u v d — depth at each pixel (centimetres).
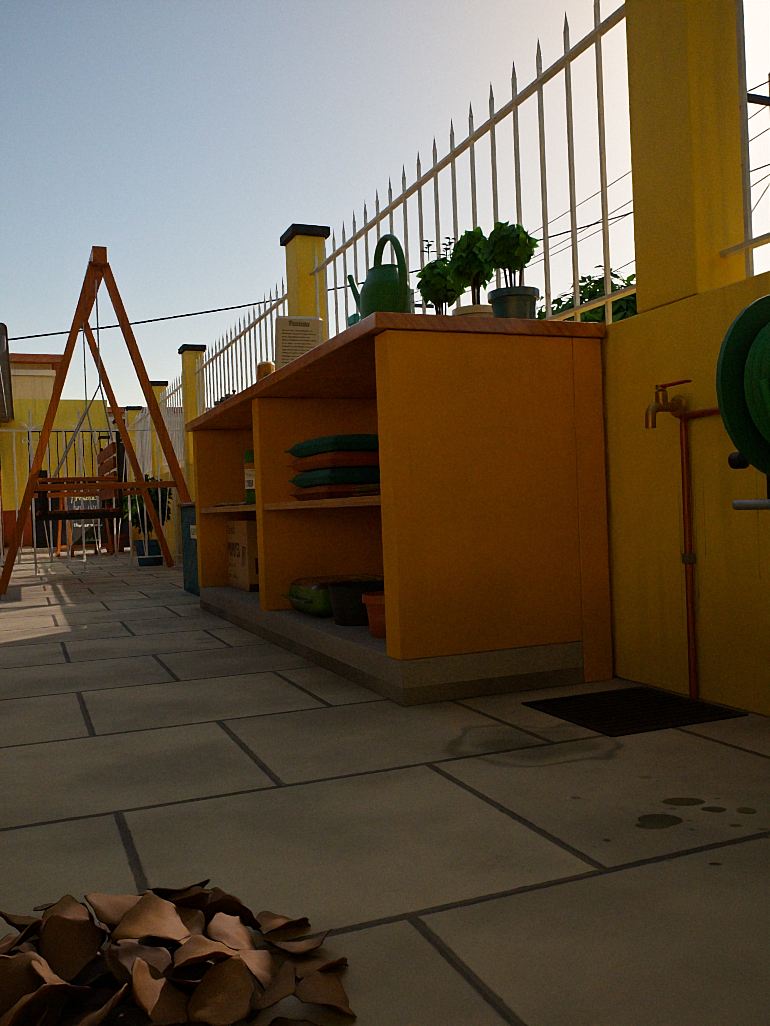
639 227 201.6
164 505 778.1
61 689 228.5
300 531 304.7
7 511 1508.7
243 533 378.3
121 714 196.9
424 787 137.8
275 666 250.5
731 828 115.8
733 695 180.5
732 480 178.5
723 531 181.4
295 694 211.3
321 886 103.0
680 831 115.5
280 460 302.2
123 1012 73.7
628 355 207.3
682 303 189.9
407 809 128.1
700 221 185.9
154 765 155.7
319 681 226.2
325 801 133.0
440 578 197.1
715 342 181.4
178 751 164.3
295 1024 73.2
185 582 510.1
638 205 201.6
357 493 241.9
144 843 118.7
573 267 238.1
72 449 1548.4
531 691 204.5
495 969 83.1
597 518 212.7
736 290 175.5
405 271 208.5
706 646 187.2
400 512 193.7
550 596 207.7
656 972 81.4
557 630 208.3
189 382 746.5
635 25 200.0
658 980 80.1
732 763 143.8
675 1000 76.8
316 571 306.7
